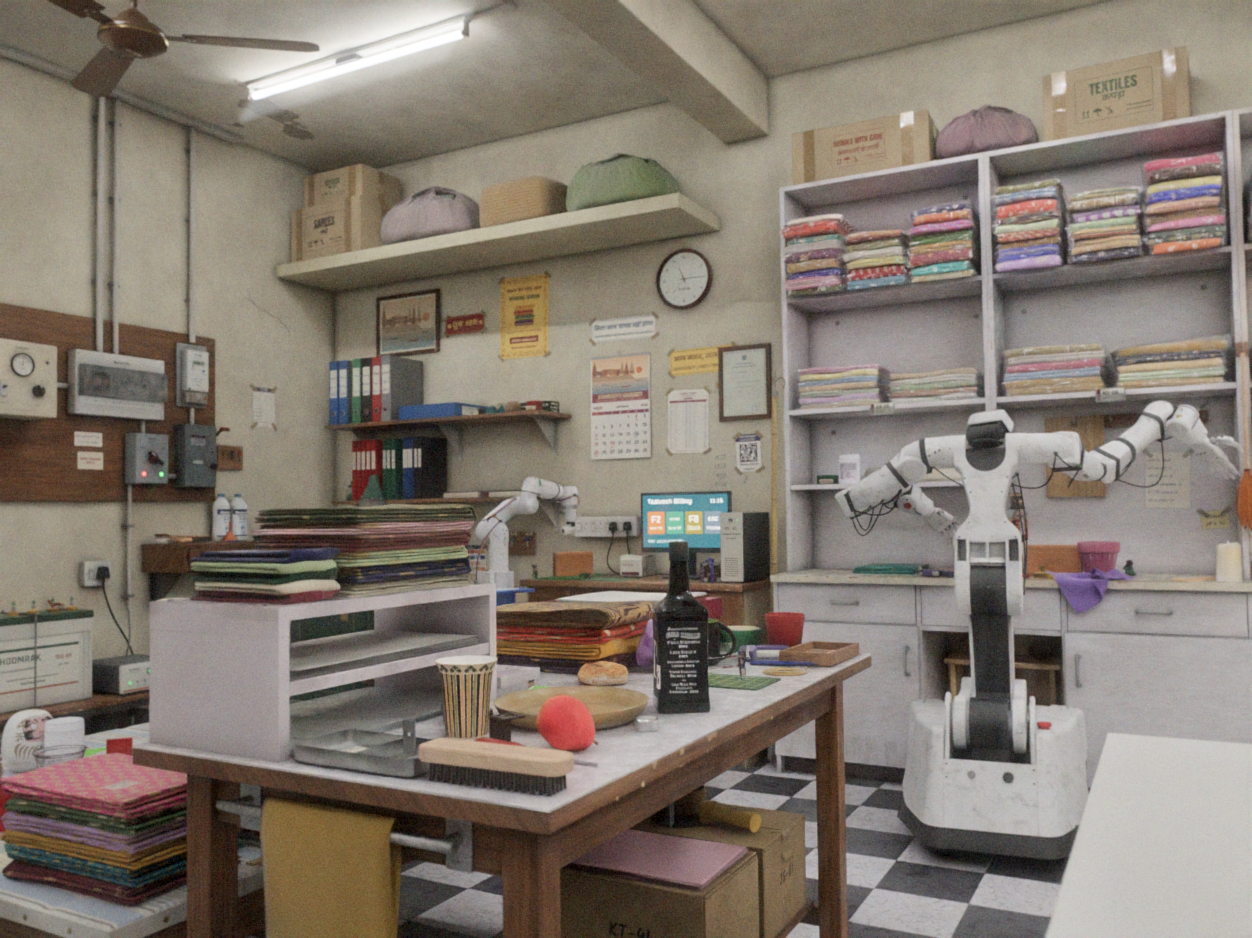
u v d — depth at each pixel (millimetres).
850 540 4373
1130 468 3859
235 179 5276
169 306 4905
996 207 3763
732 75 4242
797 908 2117
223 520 5025
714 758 1628
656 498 4559
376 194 5397
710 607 2315
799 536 4292
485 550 5309
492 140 5335
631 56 3792
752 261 4634
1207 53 3776
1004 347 4059
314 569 1407
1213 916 817
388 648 1571
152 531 4787
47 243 4378
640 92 4750
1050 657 3940
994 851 2857
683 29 3823
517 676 1798
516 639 2066
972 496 3227
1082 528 3934
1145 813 1094
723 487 4673
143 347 4754
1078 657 3470
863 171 4105
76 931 1474
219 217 5180
